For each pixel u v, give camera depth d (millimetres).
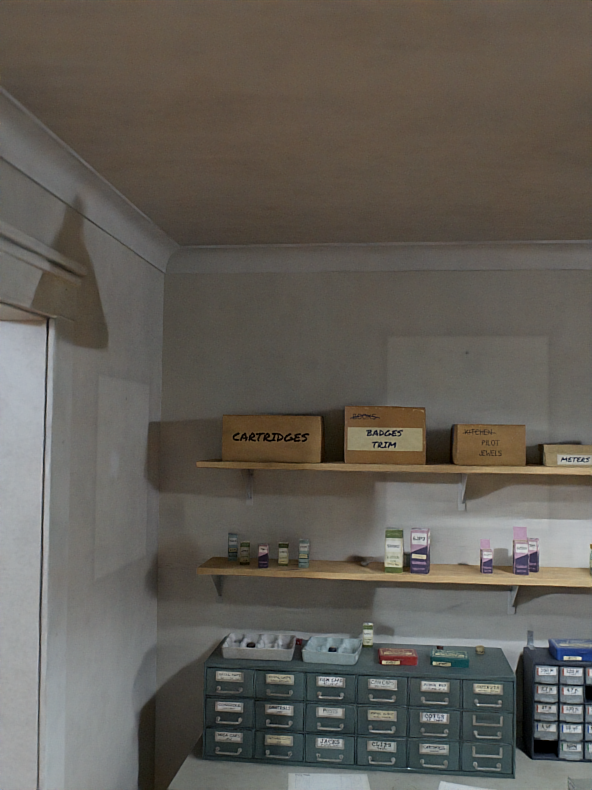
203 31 1131
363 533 2430
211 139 1559
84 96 1359
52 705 1669
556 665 2204
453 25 1104
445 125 1471
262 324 2503
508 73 1250
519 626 2357
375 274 2467
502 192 1875
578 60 1199
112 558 2091
